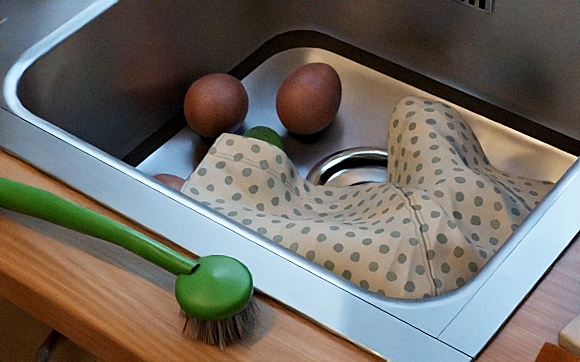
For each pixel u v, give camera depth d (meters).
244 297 0.814
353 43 1.298
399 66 1.272
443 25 1.213
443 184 1.076
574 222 0.888
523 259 0.865
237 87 1.203
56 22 1.095
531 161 1.182
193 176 1.110
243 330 0.839
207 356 0.825
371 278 1.013
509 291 0.845
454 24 1.203
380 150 1.206
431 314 0.835
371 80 1.279
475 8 1.168
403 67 1.270
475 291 0.847
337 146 1.214
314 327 0.838
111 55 1.137
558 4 1.114
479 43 1.196
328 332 0.834
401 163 1.142
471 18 1.186
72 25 1.092
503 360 0.809
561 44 1.135
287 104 1.192
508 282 0.851
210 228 0.904
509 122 1.211
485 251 1.036
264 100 1.268
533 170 1.173
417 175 1.107
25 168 0.967
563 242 0.875
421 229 1.028
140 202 0.927
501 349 0.815
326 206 1.153
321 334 0.833
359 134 1.224
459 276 1.023
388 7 1.246
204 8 1.219
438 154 1.109
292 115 1.191
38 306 0.890
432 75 1.252
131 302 0.862
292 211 1.133
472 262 1.025
